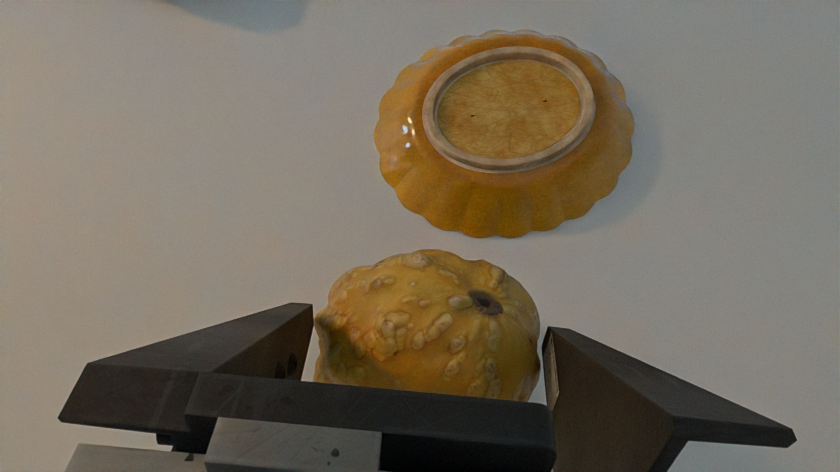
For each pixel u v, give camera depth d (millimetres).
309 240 252
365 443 87
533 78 248
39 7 282
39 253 252
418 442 90
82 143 264
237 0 282
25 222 256
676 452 102
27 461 231
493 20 277
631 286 245
